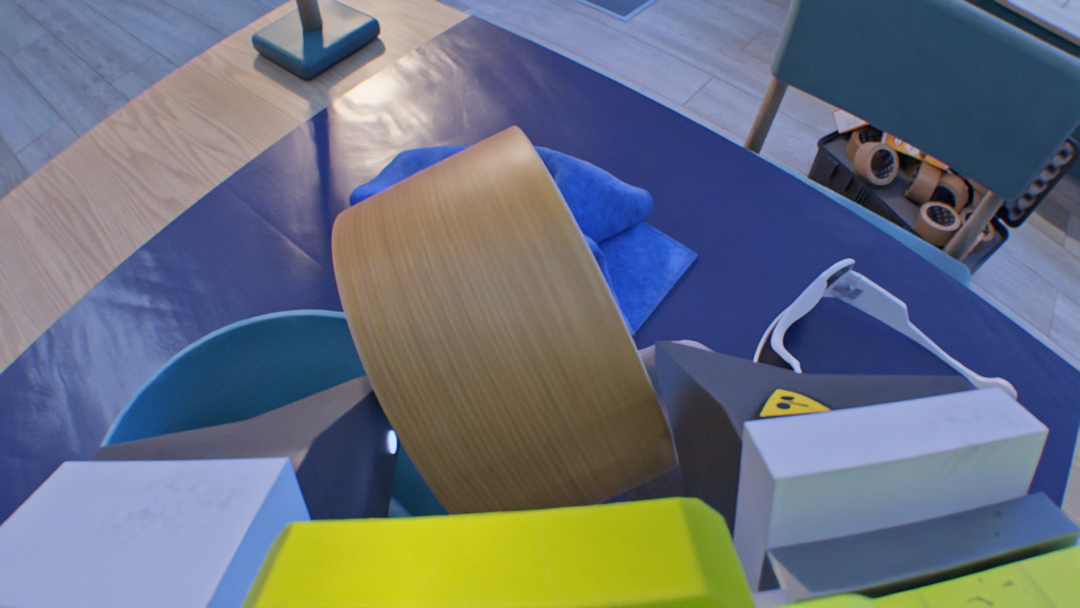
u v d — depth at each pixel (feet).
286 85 1.773
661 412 0.368
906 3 1.957
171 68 5.809
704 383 0.299
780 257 1.452
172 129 1.677
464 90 1.749
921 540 0.197
